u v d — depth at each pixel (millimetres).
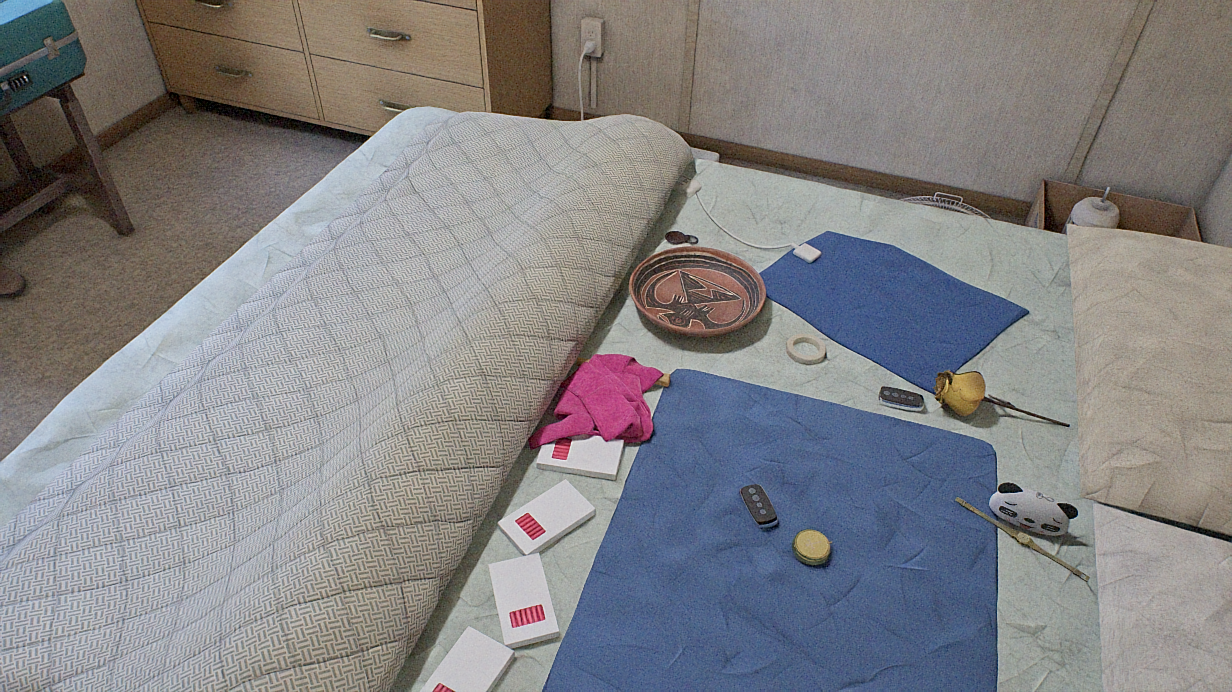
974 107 2593
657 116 2983
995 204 2757
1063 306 1521
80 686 910
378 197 1675
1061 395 1357
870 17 2531
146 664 914
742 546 1134
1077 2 2322
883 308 1497
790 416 1305
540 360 1256
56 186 2476
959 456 1257
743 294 1494
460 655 1002
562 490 1179
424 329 1344
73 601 1003
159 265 2467
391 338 1346
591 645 1026
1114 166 2562
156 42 2916
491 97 2600
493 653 1005
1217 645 907
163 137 2988
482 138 1786
